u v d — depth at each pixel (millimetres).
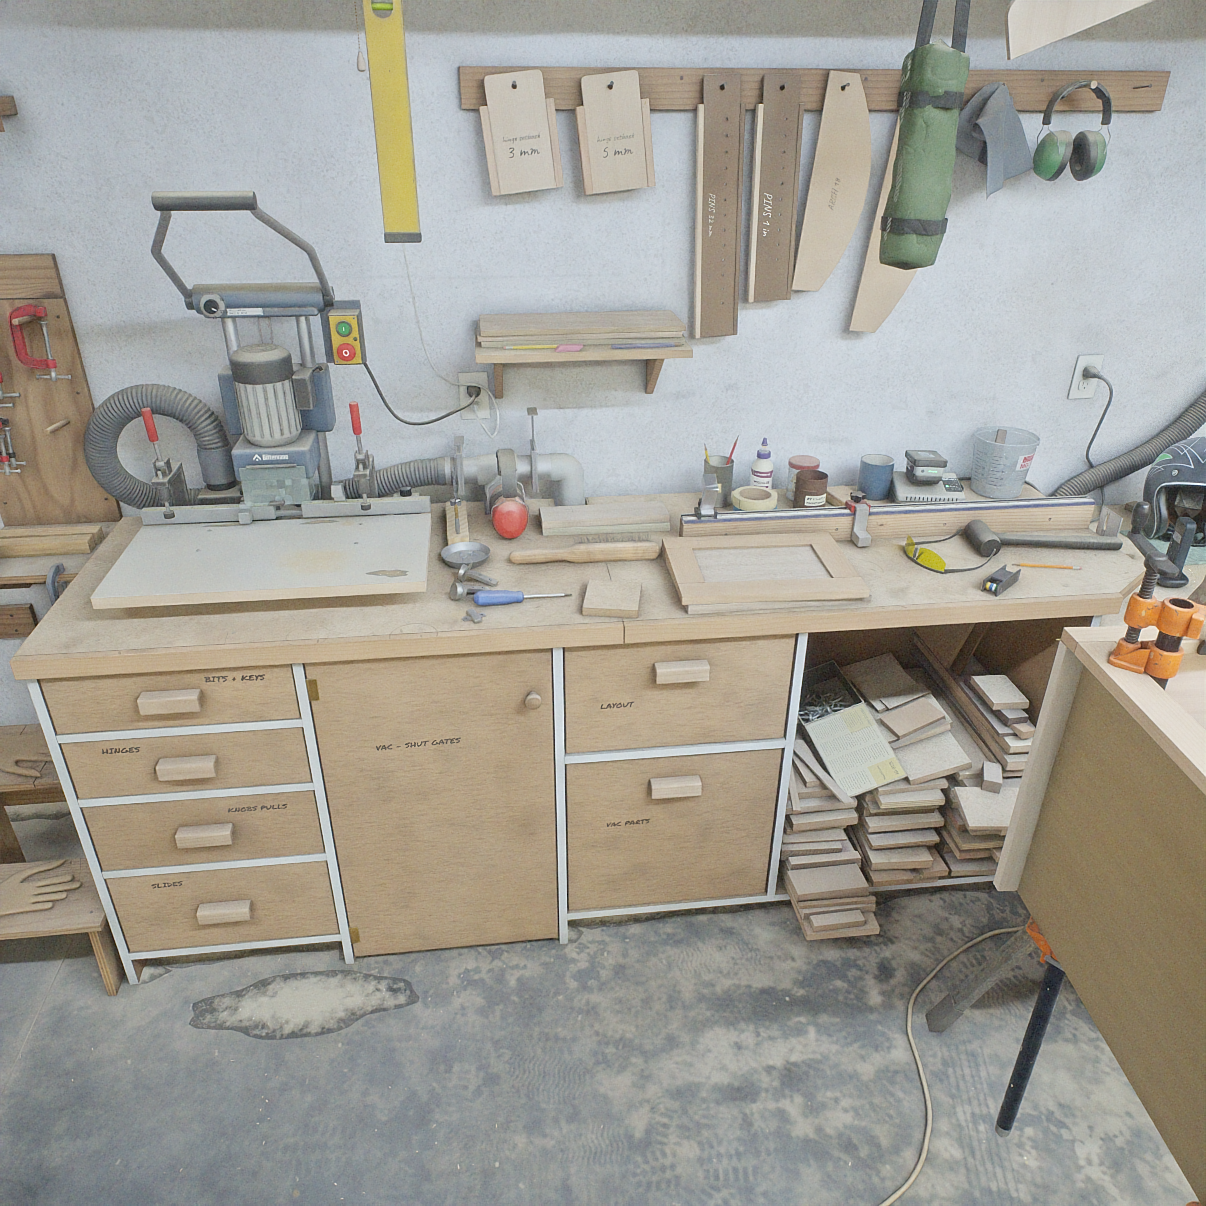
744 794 2124
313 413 2058
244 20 1888
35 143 1944
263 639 1799
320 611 1895
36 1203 1744
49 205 2000
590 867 2173
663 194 2138
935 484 2380
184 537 2020
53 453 2228
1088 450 2526
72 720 1820
